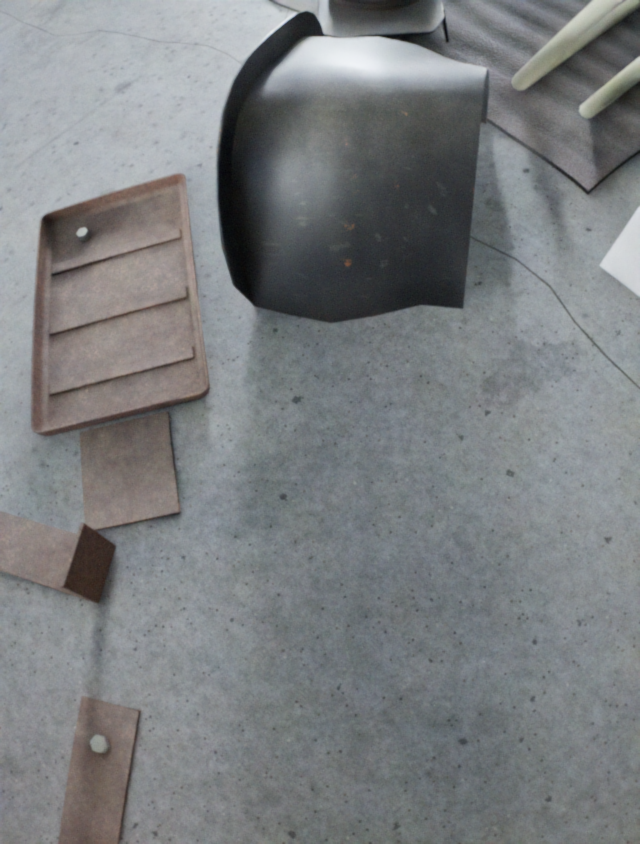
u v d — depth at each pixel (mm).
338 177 598
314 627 593
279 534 634
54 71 1018
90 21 1083
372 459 657
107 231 820
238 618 603
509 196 783
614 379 667
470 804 510
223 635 597
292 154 601
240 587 616
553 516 614
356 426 674
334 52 643
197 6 1052
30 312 783
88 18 1090
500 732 535
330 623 594
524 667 557
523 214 769
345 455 662
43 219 826
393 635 583
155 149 884
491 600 587
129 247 798
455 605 589
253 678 578
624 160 789
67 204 858
